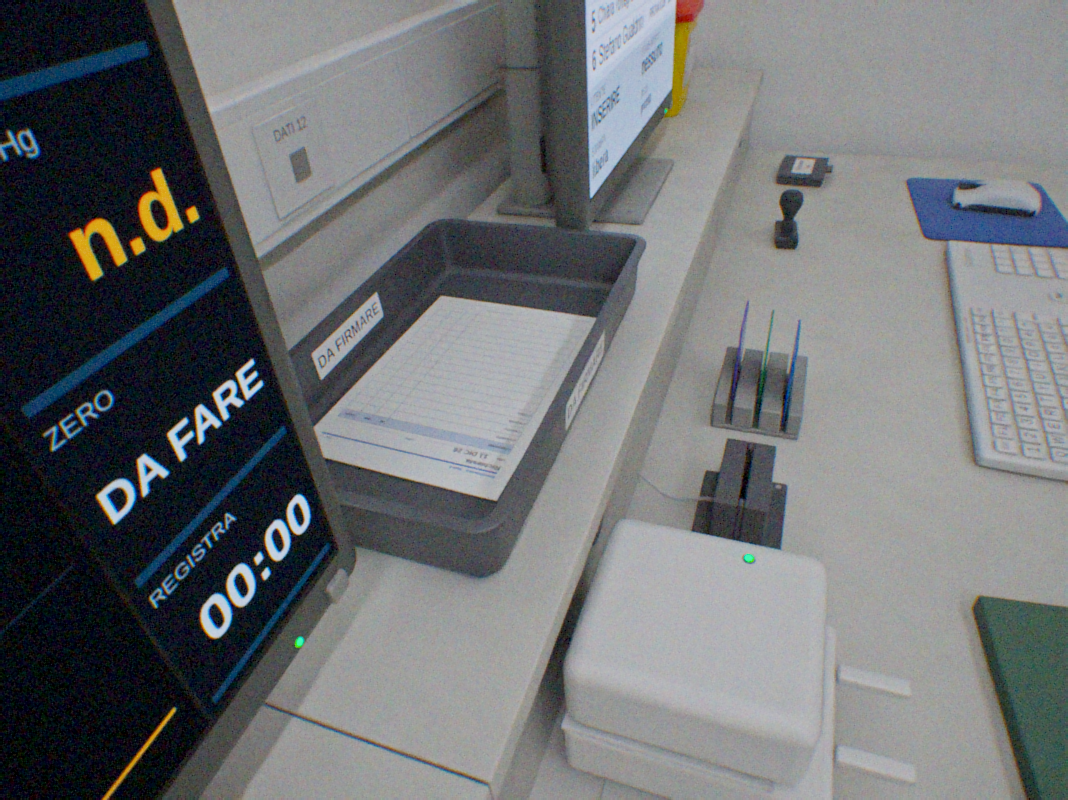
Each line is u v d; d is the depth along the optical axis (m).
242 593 0.253
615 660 0.355
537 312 0.578
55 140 0.164
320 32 0.535
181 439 0.215
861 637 0.481
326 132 0.517
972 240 0.932
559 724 0.447
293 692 0.325
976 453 0.604
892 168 1.165
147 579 0.211
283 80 0.469
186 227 0.205
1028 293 0.793
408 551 0.373
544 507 0.410
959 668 0.458
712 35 1.229
